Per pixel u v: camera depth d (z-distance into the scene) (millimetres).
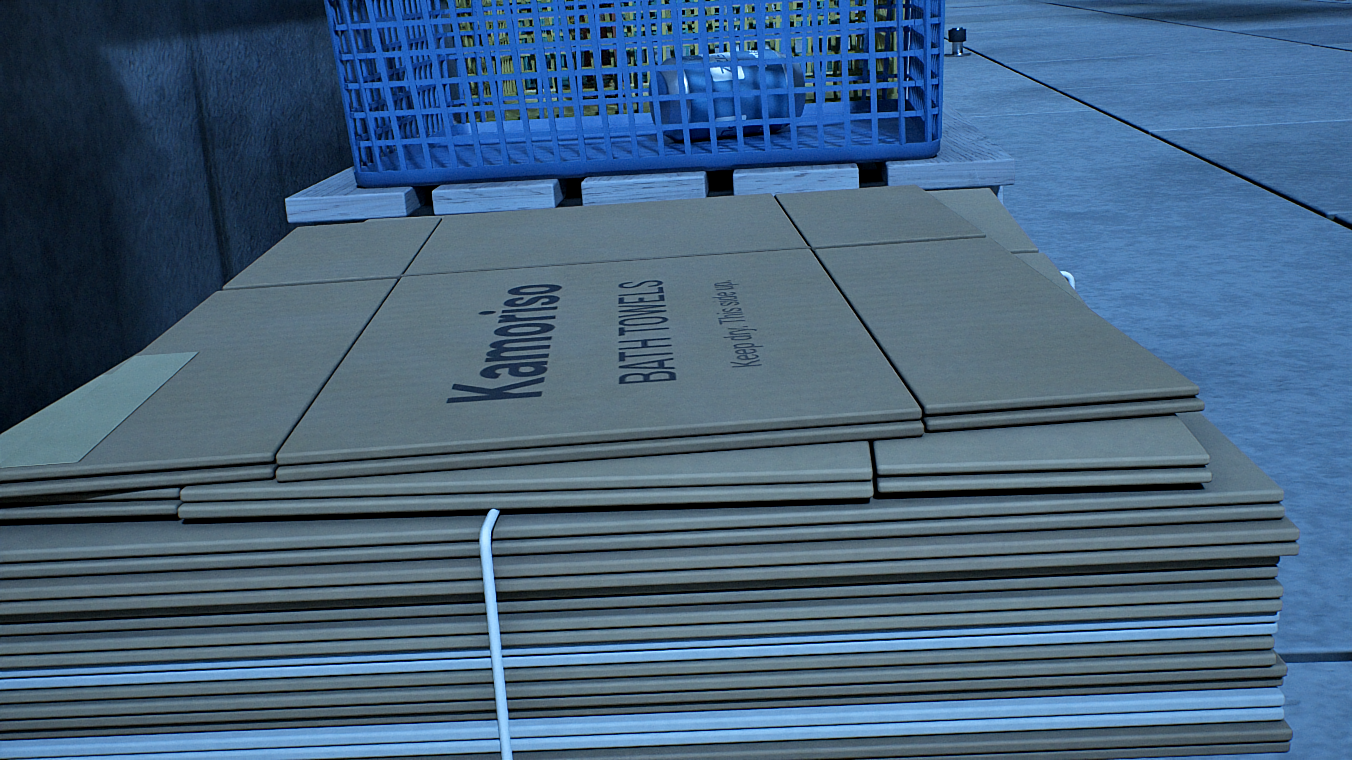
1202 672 414
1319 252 1052
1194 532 399
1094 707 417
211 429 459
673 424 432
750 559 404
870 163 1552
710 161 1026
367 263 718
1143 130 1808
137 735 434
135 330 923
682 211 808
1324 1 4512
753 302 581
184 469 435
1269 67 2489
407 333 567
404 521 421
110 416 479
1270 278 984
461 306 608
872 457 449
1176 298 946
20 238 790
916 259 643
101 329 878
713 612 410
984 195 847
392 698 423
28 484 430
